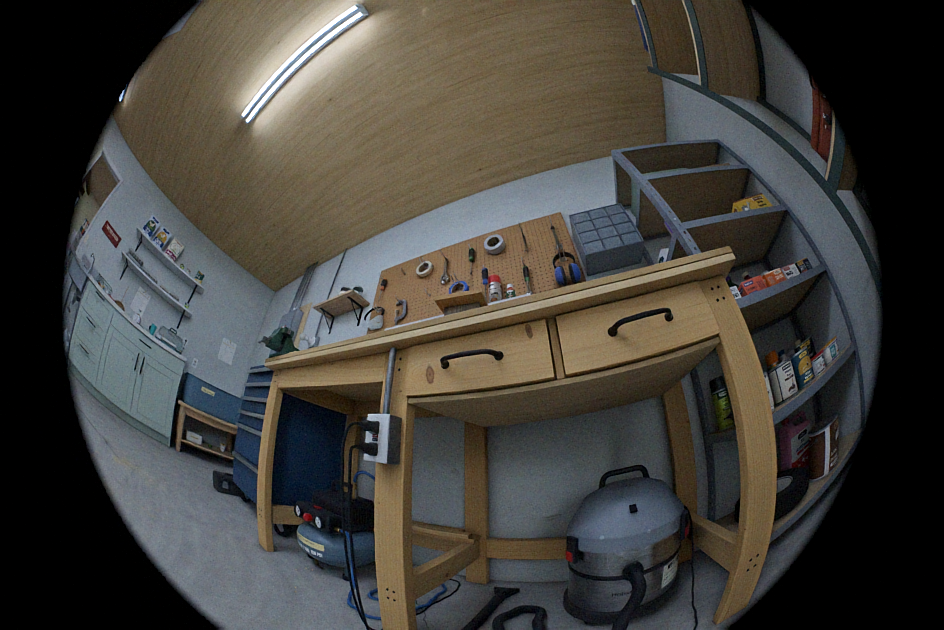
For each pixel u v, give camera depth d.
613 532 0.363
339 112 1.287
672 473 0.594
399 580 0.329
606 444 0.791
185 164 1.093
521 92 1.262
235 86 0.782
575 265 1.138
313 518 0.580
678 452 0.604
